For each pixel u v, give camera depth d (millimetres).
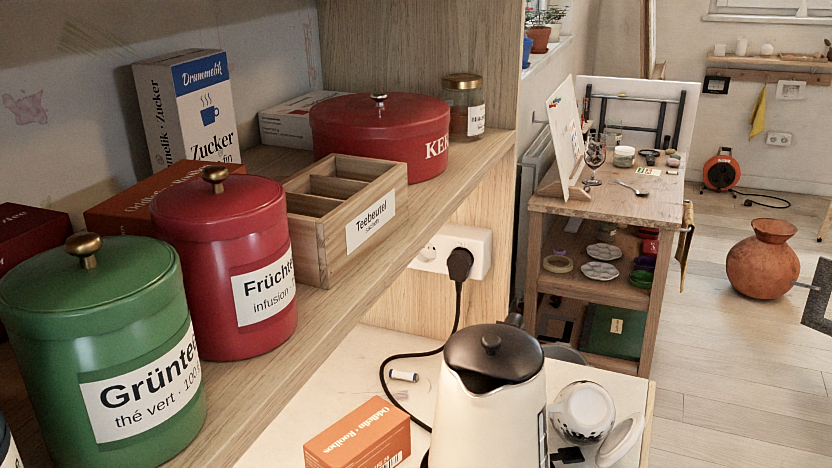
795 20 3780
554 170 2424
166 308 327
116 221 484
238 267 404
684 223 2115
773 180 4184
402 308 1144
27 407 393
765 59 3794
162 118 637
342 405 989
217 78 680
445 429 752
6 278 323
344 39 975
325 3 962
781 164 4140
